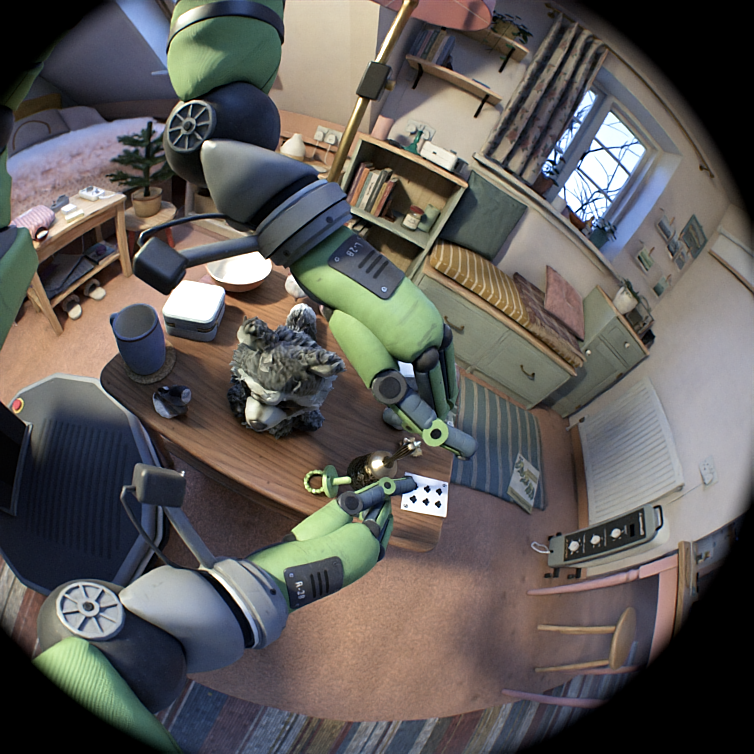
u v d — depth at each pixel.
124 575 0.336
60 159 0.538
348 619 0.612
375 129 0.973
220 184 0.116
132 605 0.060
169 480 0.110
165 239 1.357
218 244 0.130
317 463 0.406
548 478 1.217
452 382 0.188
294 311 0.520
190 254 0.120
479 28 0.232
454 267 1.136
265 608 0.102
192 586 0.089
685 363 0.716
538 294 1.350
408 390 0.164
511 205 1.100
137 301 1.046
